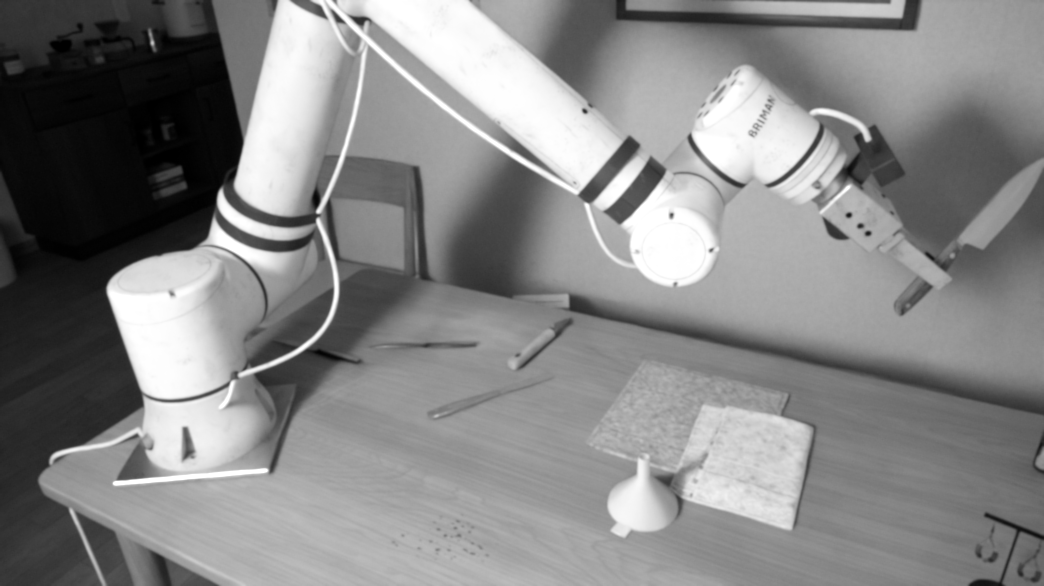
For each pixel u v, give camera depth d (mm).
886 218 942
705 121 926
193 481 1134
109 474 1158
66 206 3464
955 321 1695
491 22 855
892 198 1647
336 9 896
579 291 2165
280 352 1449
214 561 993
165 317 1044
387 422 1238
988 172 1536
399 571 963
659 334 1437
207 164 4143
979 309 1660
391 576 957
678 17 1676
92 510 1093
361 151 2337
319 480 1122
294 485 1115
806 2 1546
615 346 1407
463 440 1187
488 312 1546
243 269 1172
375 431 1219
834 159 924
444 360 1394
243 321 1156
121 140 3637
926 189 1606
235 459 1157
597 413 1231
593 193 871
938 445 1121
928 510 1009
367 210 2435
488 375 1344
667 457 1122
